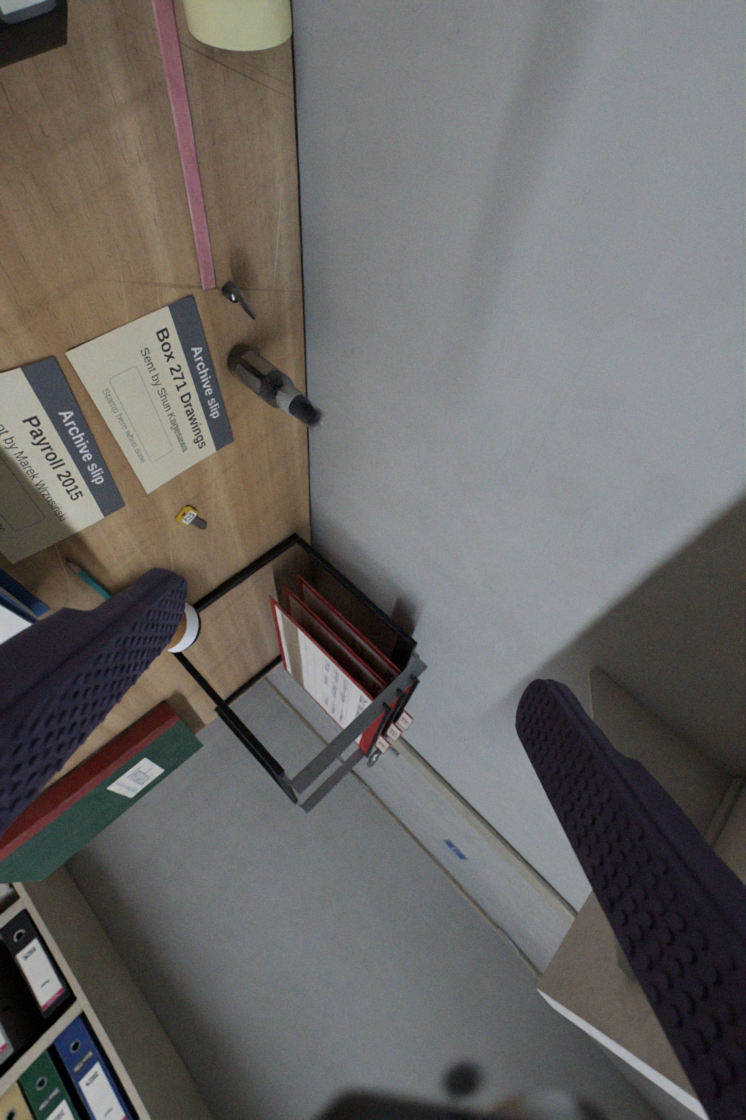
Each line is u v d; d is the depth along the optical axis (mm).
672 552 334
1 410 309
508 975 1865
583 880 857
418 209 315
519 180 265
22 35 178
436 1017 1784
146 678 672
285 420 521
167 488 461
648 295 254
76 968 1513
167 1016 1723
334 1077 1684
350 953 1854
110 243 293
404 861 2027
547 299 291
